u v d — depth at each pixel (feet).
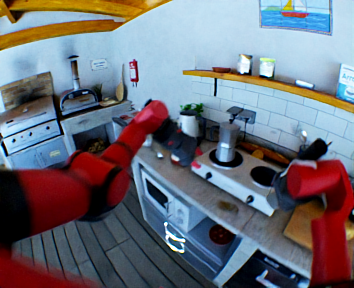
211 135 2.502
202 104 4.242
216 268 2.458
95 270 3.229
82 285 0.171
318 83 2.029
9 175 0.370
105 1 5.002
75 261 3.383
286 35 2.130
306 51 1.977
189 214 2.656
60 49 5.927
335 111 1.903
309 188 0.676
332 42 1.527
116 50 7.281
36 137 5.039
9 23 3.491
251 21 2.509
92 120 6.600
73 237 4.089
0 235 0.203
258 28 2.478
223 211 1.983
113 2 5.242
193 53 3.985
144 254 3.894
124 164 1.174
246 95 3.296
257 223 1.737
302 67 2.162
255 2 2.227
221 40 3.230
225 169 2.410
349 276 0.295
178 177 2.655
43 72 5.736
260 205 1.870
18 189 0.370
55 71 6.213
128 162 1.217
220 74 2.877
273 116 2.965
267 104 2.985
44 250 3.364
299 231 1.419
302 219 1.561
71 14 5.438
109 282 2.982
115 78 8.339
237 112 3.293
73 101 5.969
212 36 3.353
